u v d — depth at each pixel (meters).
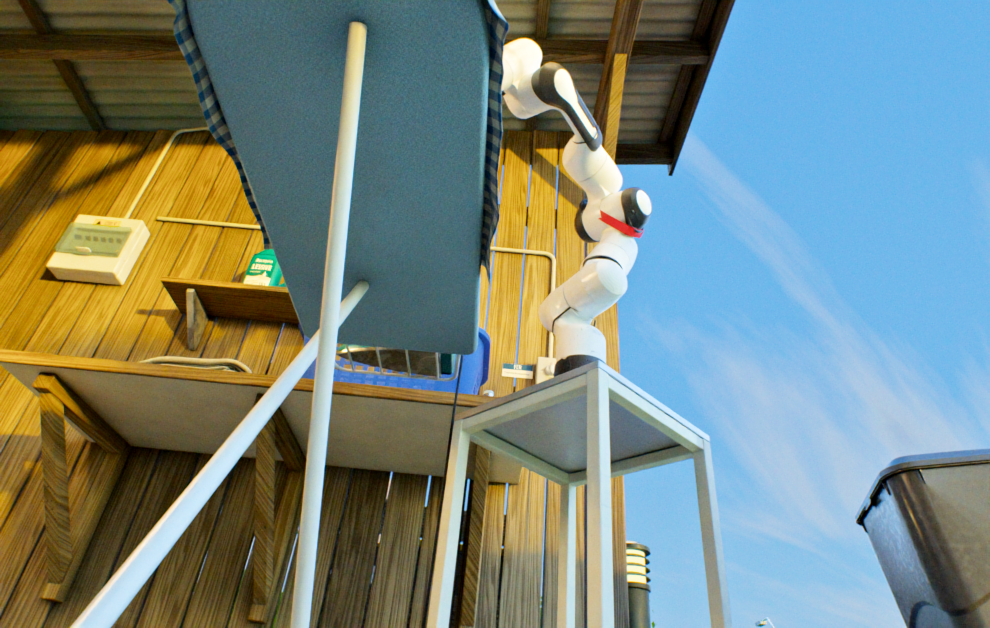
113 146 2.883
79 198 2.688
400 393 1.611
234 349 2.284
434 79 0.825
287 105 0.880
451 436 1.341
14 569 1.831
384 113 0.876
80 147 2.870
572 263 2.577
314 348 0.894
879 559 2.519
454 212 1.023
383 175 0.971
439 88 0.836
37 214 2.626
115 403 1.793
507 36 2.863
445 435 1.772
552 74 1.461
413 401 1.606
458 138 0.900
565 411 1.250
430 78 0.825
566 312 1.487
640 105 3.183
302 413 1.737
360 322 1.310
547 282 2.516
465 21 0.757
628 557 2.201
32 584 1.809
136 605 1.787
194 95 3.044
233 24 0.787
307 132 0.915
